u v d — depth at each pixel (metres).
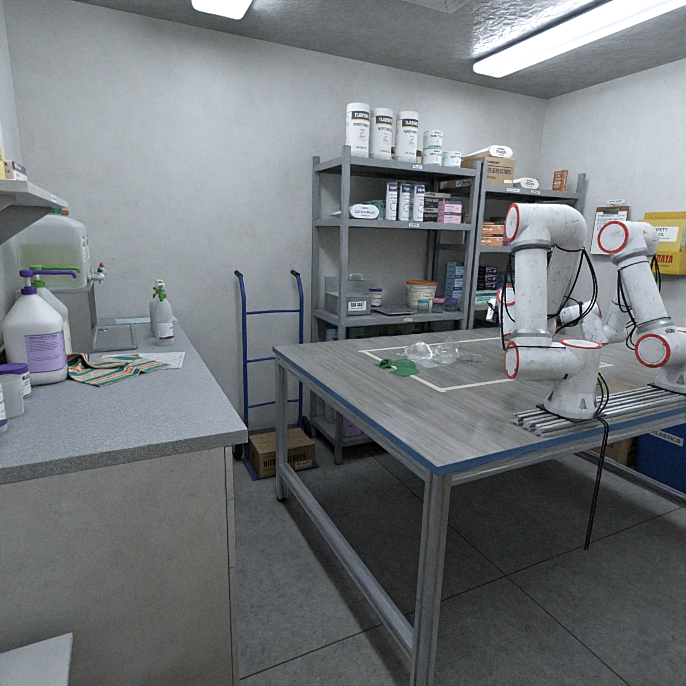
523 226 1.363
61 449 1.010
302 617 1.687
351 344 2.329
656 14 2.011
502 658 1.544
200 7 2.059
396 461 2.869
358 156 2.493
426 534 1.208
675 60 2.661
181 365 1.645
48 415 1.189
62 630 1.053
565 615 1.728
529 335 1.336
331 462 2.835
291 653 1.542
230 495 1.163
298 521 2.247
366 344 2.338
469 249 2.881
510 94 3.321
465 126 3.217
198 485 1.118
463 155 3.262
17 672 0.925
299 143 2.746
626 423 1.439
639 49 2.522
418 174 2.981
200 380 1.498
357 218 2.597
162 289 1.871
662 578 1.932
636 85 2.876
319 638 1.602
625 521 2.318
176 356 1.759
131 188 2.419
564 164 3.375
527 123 3.444
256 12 2.215
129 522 1.065
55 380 1.426
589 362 1.319
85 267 1.798
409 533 2.179
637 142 2.897
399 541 2.120
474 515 2.334
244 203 2.685
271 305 2.892
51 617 1.035
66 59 2.185
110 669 1.124
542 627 1.672
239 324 2.830
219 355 2.819
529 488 2.600
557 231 1.368
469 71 2.926
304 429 2.963
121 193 2.405
